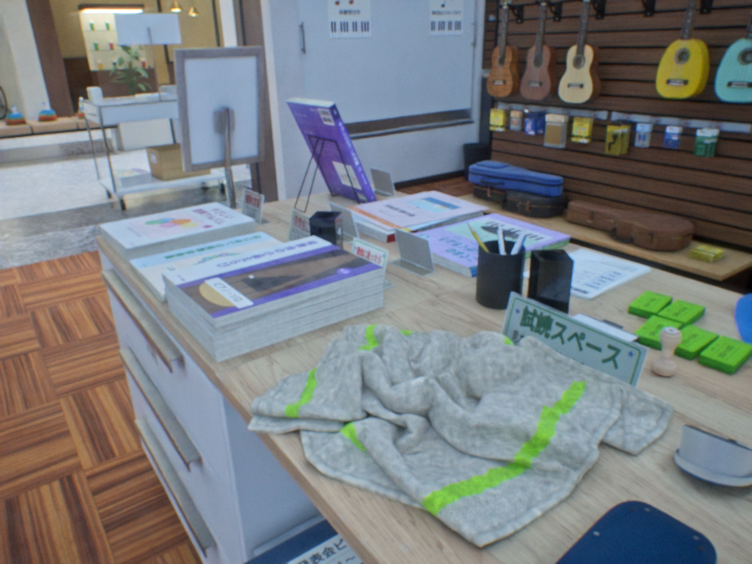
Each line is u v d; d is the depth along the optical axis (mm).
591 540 497
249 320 844
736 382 751
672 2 2539
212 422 888
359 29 4137
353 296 947
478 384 708
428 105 4743
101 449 1768
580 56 2883
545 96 3034
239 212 1575
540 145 3321
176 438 1064
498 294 958
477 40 4784
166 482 1262
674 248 2571
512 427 604
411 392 653
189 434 1059
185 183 4548
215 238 1335
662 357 765
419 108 4698
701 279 2434
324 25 3971
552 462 584
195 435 1015
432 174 4932
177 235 1287
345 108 4267
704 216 2650
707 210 2632
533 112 3291
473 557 509
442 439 653
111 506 1547
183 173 4643
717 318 919
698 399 718
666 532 502
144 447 1622
